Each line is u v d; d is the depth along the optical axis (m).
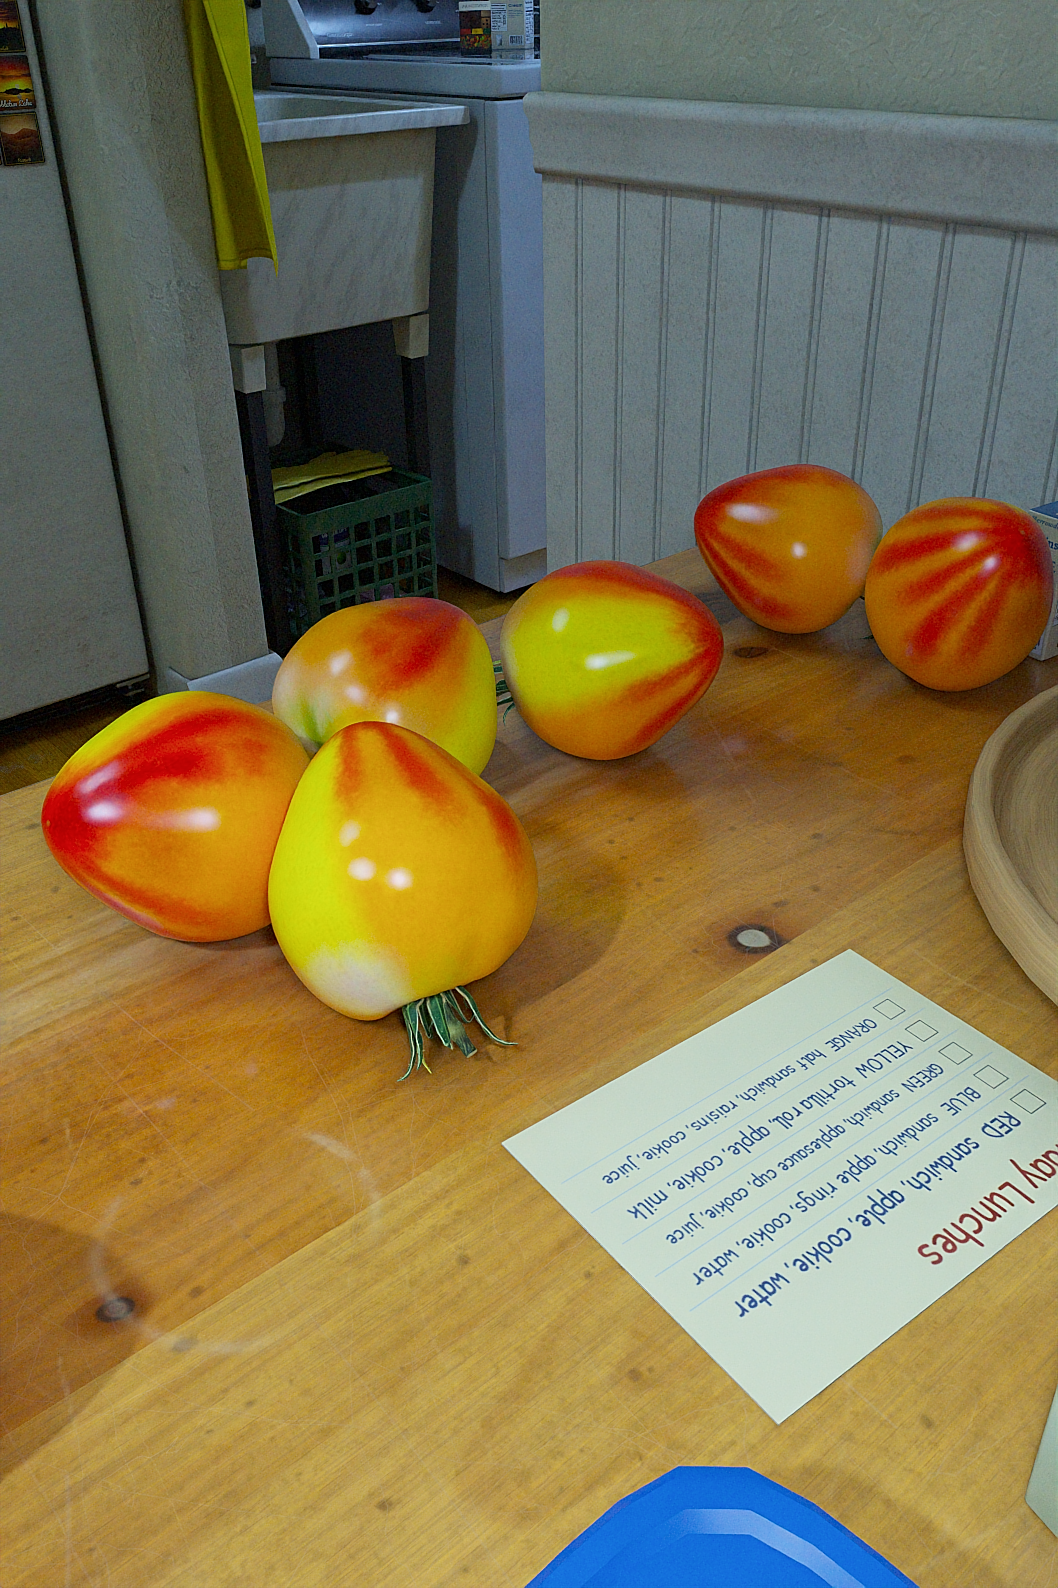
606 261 1.106
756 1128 0.370
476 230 2.255
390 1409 0.299
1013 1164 0.357
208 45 1.780
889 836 0.495
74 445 1.964
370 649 0.472
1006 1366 0.306
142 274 1.817
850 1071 0.388
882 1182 0.352
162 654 2.164
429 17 2.604
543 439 2.452
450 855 0.366
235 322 2.073
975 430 0.901
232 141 1.880
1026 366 0.857
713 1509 0.235
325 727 0.472
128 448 1.984
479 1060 0.396
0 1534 0.277
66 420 1.942
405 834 0.365
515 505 2.469
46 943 0.449
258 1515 0.279
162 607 2.096
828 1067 0.390
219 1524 0.278
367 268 2.167
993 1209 0.344
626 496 1.186
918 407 0.928
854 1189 0.350
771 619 0.623
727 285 1.018
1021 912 0.390
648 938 0.445
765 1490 0.237
